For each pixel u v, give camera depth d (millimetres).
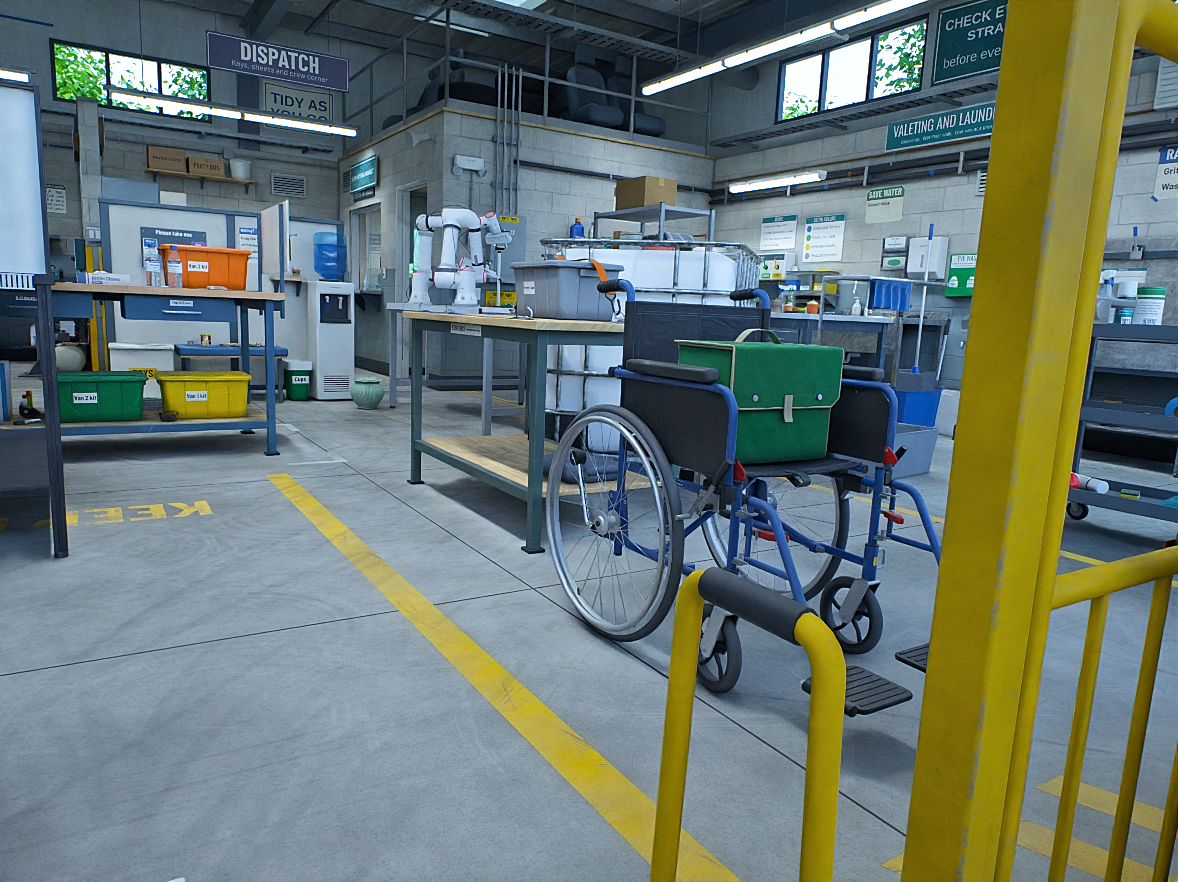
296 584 2384
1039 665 630
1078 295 582
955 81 6694
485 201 7760
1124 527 3557
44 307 2398
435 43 10413
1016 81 537
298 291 6741
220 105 8431
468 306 5004
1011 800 648
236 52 6871
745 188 8120
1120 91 559
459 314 3267
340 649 1955
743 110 8816
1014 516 560
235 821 1299
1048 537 611
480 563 2656
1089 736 1698
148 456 4128
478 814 1345
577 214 8314
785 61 8298
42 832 1252
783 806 1406
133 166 9223
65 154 8870
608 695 1783
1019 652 594
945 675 605
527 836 1295
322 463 4151
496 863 1229
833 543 2140
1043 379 551
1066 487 607
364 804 1358
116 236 6045
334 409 6204
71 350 6992
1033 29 526
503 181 7760
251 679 1782
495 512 3322
